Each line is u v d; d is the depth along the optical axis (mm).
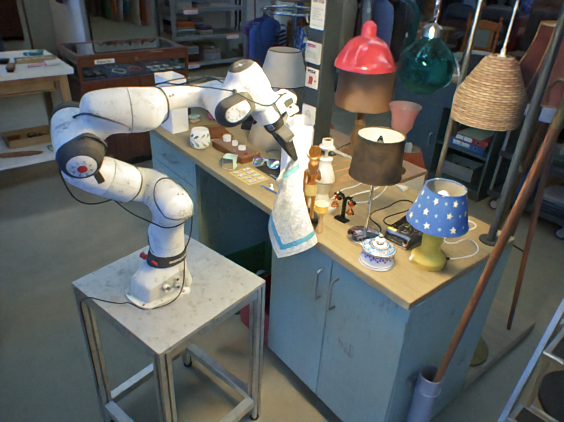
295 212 1527
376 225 1747
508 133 3423
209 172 2127
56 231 3137
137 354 2261
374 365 1623
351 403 1801
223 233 2580
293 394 2108
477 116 1484
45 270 2776
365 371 1673
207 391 2098
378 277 1473
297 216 1532
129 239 3100
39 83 3401
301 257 1782
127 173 1285
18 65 3372
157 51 3721
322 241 1634
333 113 5632
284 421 1988
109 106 1095
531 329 2531
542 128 2020
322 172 1748
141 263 1679
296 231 1553
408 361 1571
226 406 2037
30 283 2669
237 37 7199
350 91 2226
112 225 3237
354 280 1576
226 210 2521
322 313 1780
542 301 2771
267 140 2306
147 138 4026
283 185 1495
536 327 2574
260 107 1274
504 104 1447
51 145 3740
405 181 2313
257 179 2027
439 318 1583
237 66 1220
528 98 1596
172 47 3846
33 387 2071
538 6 9794
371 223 1758
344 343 1724
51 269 2787
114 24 6500
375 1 5514
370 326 1579
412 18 5435
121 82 3682
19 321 2410
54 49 6164
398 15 5529
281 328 2061
